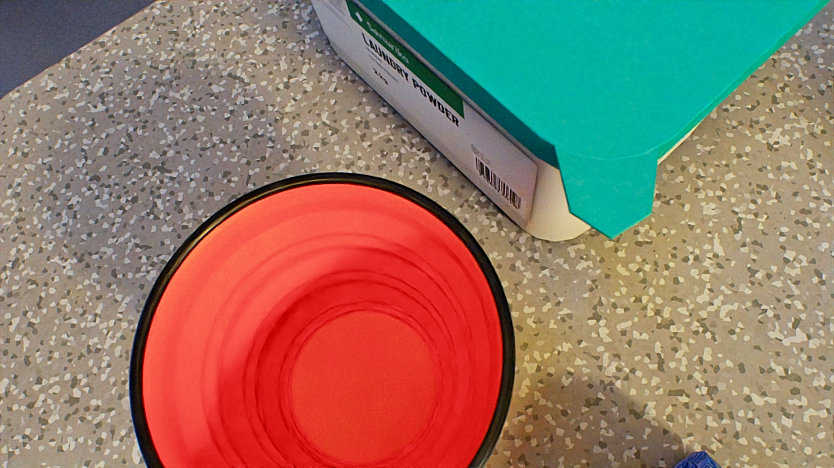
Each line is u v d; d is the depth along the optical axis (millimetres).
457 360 184
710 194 230
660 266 222
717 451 198
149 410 147
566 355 213
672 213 229
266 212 168
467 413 159
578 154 141
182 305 163
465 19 157
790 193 228
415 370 213
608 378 209
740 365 207
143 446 142
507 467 201
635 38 151
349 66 265
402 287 200
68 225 247
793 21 149
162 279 156
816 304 213
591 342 214
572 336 215
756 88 245
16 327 233
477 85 151
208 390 171
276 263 185
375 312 221
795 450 196
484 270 151
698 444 199
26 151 262
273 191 164
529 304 220
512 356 143
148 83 270
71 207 250
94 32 1472
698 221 227
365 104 257
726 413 202
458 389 180
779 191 229
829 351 207
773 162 233
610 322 216
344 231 181
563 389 209
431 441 191
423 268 181
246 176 249
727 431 200
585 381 209
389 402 209
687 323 214
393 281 200
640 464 198
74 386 222
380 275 200
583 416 205
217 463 158
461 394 178
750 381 205
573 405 207
